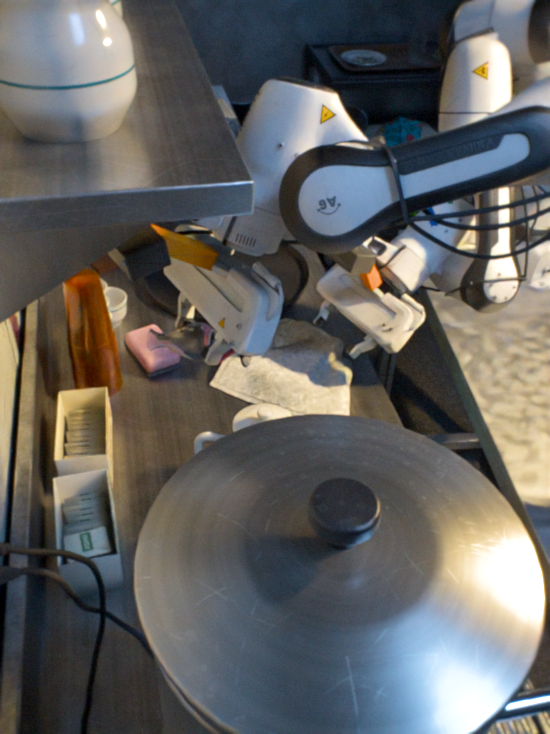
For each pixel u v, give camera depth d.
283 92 0.716
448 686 0.372
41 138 0.607
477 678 0.377
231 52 3.002
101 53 0.568
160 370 1.299
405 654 0.380
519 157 0.633
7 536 0.949
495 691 0.374
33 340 1.207
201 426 1.205
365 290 1.230
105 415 1.198
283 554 0.419
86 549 0.944
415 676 0.373
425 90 3.290
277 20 2.960
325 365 1.282
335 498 0.411
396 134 3.088
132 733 0.824
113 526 1.042
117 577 0.949
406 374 2.718
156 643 0.390
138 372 1.305
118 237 0.659
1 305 0.678
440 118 1.177
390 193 0.648
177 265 0.875
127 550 1.013
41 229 0.554
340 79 2.712
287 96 0.715
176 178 0.566
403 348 2.839
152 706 0.848
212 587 0.408
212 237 0.856
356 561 0.416
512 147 0.630
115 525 0.983
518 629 0.400
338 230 0.660
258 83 3.108
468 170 0.638
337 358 1.313
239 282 0.783
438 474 0.481
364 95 3.243
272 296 0.762
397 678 0.372
